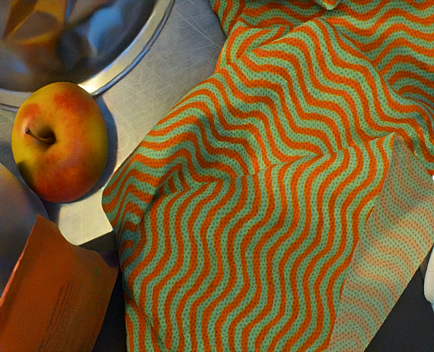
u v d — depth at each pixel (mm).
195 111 397
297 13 443
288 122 419
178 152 394
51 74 425
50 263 247
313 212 405
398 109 415
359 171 404
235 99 404
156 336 402
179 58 445
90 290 298
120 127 438
